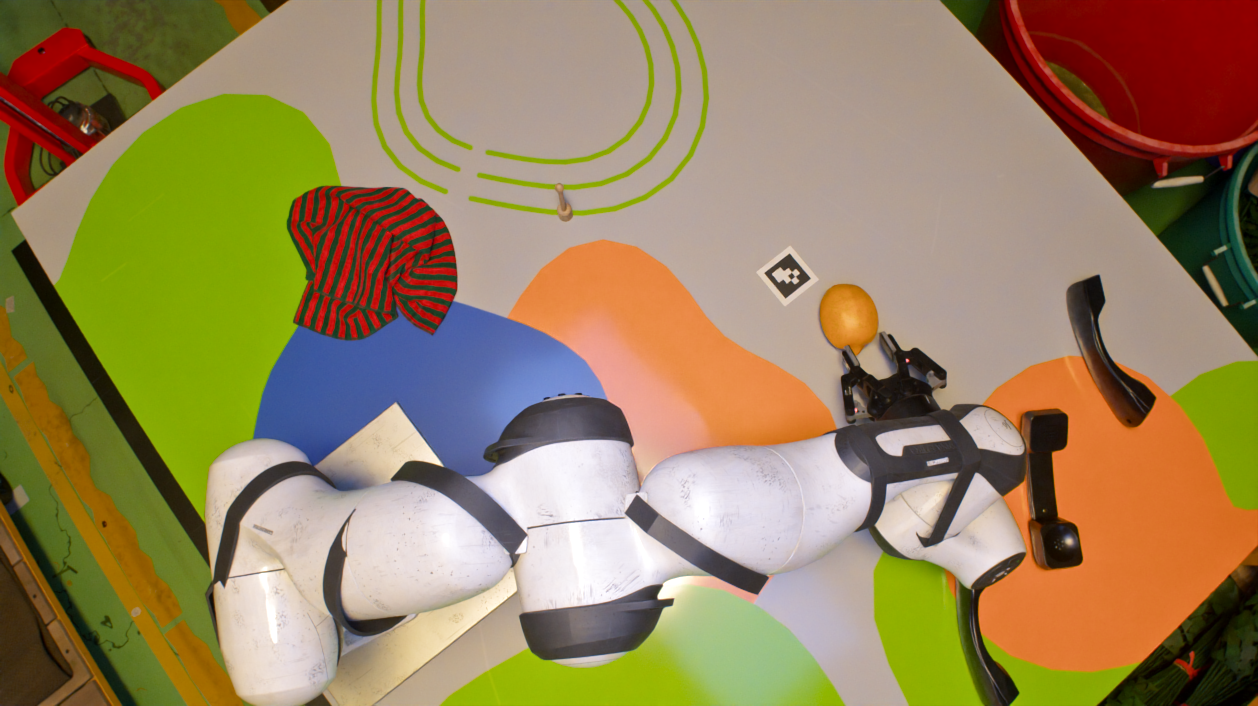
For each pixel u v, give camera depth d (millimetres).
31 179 2177
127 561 2005
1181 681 1548
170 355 1240
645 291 1253
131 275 1262
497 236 1268
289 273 1261
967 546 913
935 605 1175
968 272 1256
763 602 1178
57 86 2195
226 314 1250
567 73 1312
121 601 1989
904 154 1288
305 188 1283
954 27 1325
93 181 1289
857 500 758
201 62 2229
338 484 1196
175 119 1305
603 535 695
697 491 683
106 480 2039
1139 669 1690
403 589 682
